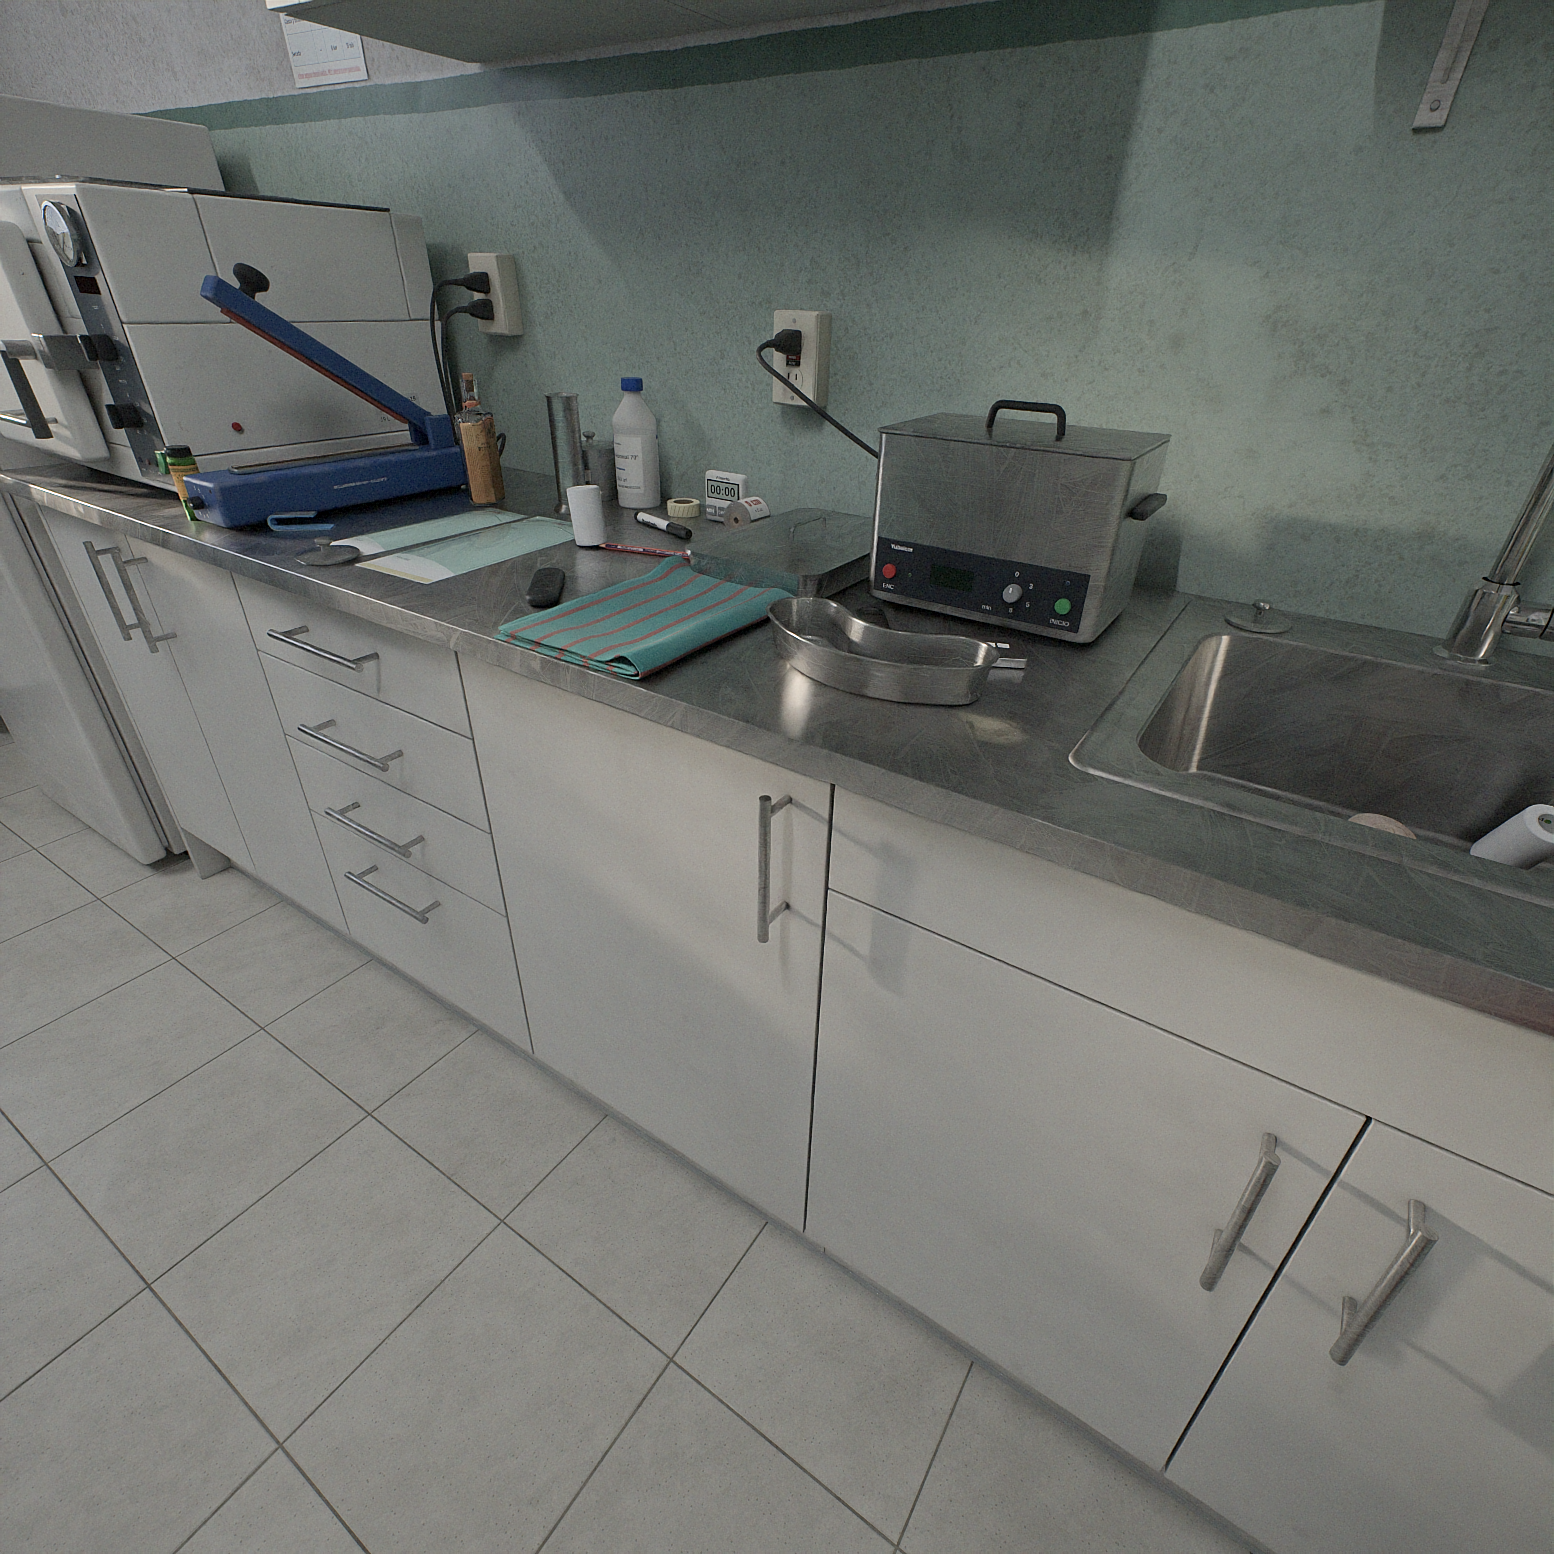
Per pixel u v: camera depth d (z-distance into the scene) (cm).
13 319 121.2
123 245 112.0
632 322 133.9
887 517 92.5
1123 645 89.1
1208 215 88.7
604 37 112.2
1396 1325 65.5
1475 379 82.8
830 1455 102.9
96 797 190.1
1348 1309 65.9
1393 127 79.0
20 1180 131.8
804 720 72.2
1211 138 86.2
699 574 103.1
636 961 105.3
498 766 103.9
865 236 108.6
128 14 169.5
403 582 101.7
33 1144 137.0
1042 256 98.5
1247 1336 74.6
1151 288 94.0
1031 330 102.4
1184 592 105.2
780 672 81.0
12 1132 138.8
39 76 195.2
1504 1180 56.1
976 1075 79.7
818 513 119.1
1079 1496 100.3
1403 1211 61.1
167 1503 98.3
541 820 103.7
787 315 114.8
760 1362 111.3
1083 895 64.7
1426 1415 67.6
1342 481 91.8
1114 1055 69.6
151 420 121.5
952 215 102.0
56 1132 138.9
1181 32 84.2
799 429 125.4
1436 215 79.7
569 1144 138.3
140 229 112.9
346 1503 98.3
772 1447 103.5
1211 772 99.4
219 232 120.0
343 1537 95.8
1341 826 59.2
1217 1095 65.6
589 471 137.3
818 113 105.7
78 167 149.7
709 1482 100.5
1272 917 53.0
